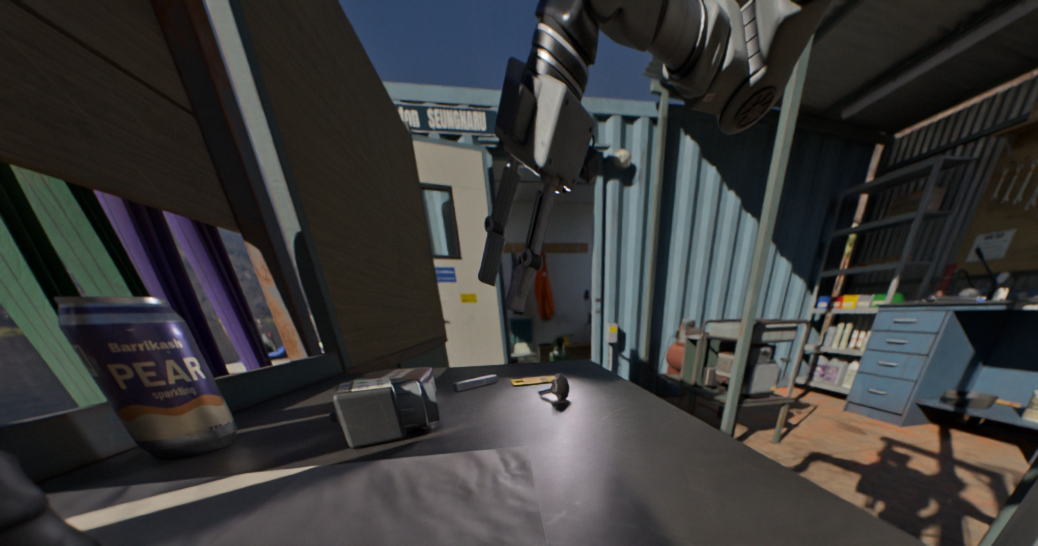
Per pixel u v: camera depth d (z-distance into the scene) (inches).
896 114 117.33
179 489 8.93
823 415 125.77
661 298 139.73
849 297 135.68
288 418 15.26
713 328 102.41
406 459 10.34
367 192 42.73
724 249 136.22
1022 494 38.30
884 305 111.94
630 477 8.85
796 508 7.26
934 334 99.34
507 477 8.99
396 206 54.54
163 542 6.77
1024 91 94.94
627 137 115.22
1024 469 81.50
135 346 9.60
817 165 130.05
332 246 32.49
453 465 9.82
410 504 7.85
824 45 91.69
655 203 120.46
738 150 122.59
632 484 8.49
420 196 72.68
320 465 10.21
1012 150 95.99
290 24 28.98
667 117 113.79
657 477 8.80
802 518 6.92
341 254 34.16
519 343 212.26
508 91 12.28
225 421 11.78
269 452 11.36
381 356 42.07
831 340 145.09
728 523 6.84
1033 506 12.00
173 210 19.20
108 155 16.04
